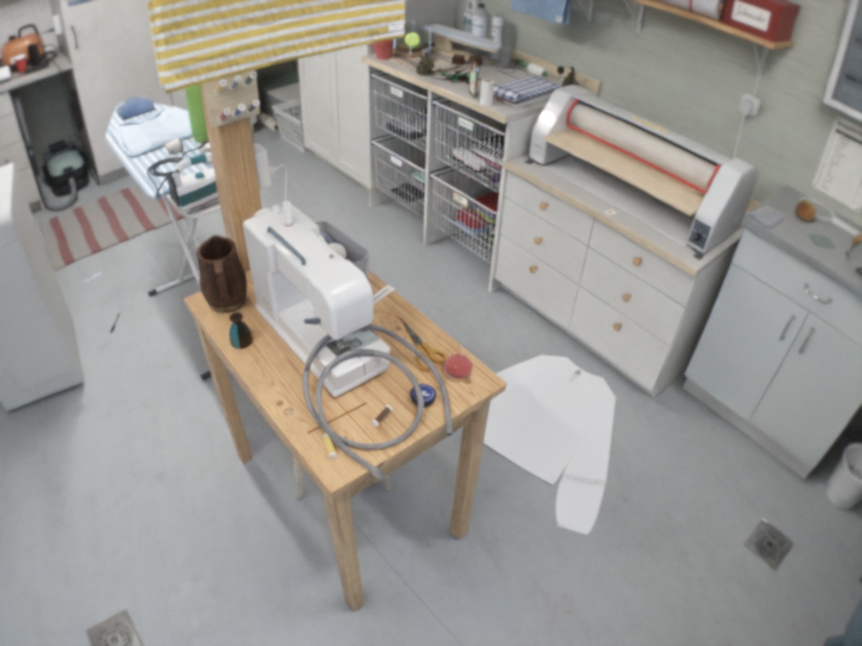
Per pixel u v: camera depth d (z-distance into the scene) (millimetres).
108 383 2342
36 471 1977
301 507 1962
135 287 2832
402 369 1364
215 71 929
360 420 1325
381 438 1289
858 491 1816
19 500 1871
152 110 2355
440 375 1409
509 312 2755
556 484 2056
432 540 1885
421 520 1942
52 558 1717
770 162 2039
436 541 1883
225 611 1656
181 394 2320
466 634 1639
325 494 1266
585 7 2397
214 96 1371
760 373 1991
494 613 1692
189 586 1708
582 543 1875
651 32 2205
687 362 2452
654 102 2353
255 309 1598
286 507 1959
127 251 3068
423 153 3454
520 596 1735
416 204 3459
